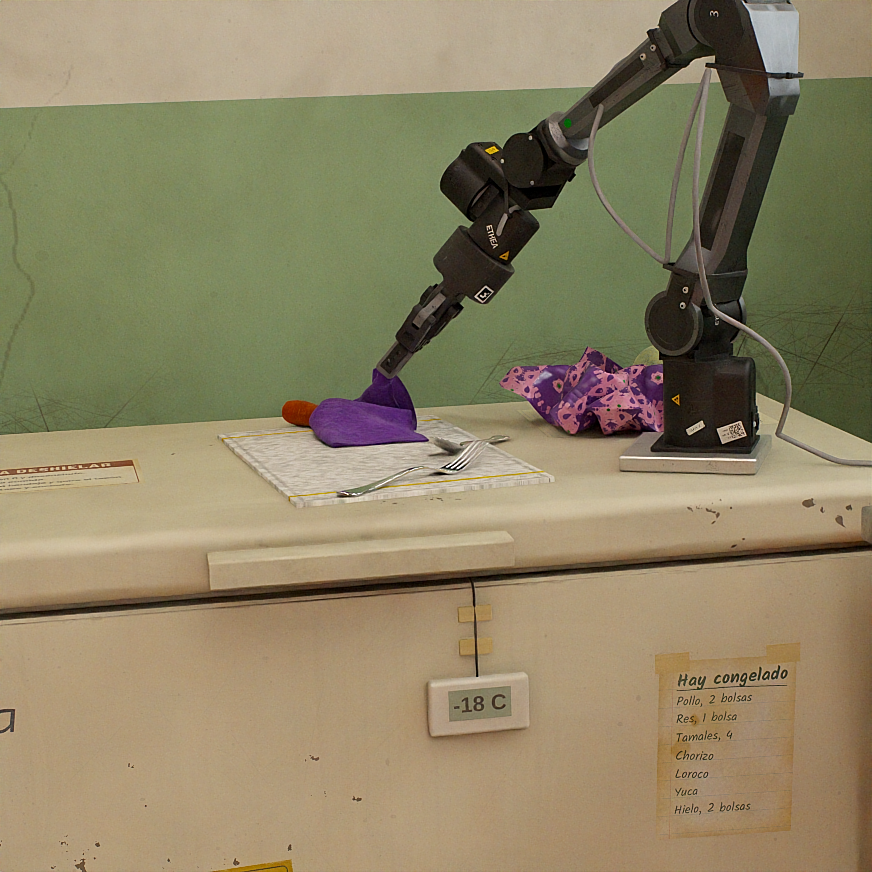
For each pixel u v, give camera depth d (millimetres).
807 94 2303
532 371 1971
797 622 1656
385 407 1942
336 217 2230
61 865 1578
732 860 1687
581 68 2249
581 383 1898
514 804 1640
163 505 1646
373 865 1627
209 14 2162
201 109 2180
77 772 1566
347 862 1623
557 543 1599
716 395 1717
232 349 2237
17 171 2156
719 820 1676
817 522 1637
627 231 1722
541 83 2244
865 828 1704
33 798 1564
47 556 1526
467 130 2238
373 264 2248
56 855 1576
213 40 2168
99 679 1555
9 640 1536
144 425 2235
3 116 2143
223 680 1574
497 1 2217
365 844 1622
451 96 2228
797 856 1697
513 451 1836
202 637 1564
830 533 1642
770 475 1679
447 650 1603
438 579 1610
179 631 1559
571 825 1653
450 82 2224
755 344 2350
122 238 2191
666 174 2291
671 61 1688
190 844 1595
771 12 1619
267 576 1525
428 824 1629
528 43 2232
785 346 2357
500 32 2224
